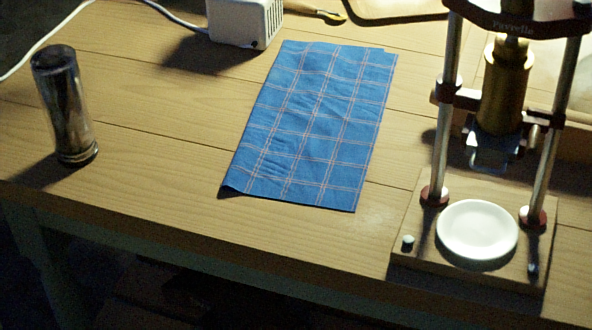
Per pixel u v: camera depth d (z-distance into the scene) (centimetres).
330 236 107.3
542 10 81.5
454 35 89.9
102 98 131.2
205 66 136.8
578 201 110.5
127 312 173.3
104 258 210.9
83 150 117.2
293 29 144.5
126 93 131.9
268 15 135.6
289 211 110.9
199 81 133.6
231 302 174.6
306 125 123.9
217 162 118.7
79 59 139.9
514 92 86.9
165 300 175.6
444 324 113.1
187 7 151.4
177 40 143.0
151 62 138.3
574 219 107.9
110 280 205.2
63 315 153.2
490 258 99.3
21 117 128.3
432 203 107.1
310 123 124.3
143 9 151.6
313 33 143.3
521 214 104.9
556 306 97.0
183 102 129.6
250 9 133.6
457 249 100.8
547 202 107.5
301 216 110.2
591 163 115.3
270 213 110.8
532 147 87.6
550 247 101.6
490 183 110.6
